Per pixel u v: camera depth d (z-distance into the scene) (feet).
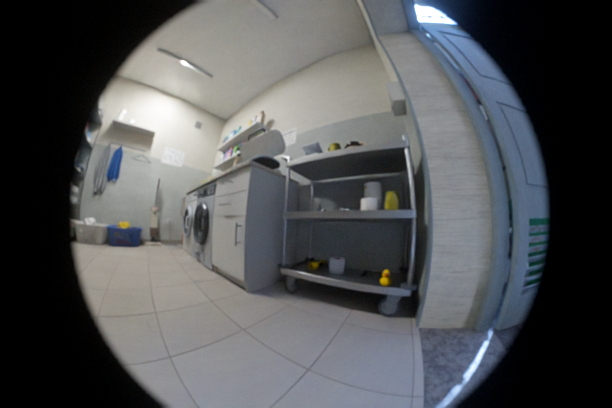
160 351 0.707
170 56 2.714
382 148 2.237
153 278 2.260
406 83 1.894
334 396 0.716
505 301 0.711
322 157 2.840
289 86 5.801
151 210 5.262
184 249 5.913
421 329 1.484
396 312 1.956
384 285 2.207
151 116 4.672
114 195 3.560
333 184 4.153
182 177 7.178
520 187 0.717
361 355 1.247
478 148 1.275
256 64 5.066
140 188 4.932
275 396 0.695
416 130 1.946
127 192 4.255
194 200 5.187
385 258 3.237
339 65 4.408
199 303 2.014
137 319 0.922
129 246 3.727
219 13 1.748
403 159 2.461
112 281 1.246
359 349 1.358
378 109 3.561
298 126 5.106
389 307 2.012
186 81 4.872
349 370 1.034
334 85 4.444
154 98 4.424
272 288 3.305
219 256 3.512
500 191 1.003
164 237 6.223
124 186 4.065
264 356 1.210
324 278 2.572
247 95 7.238
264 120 6.363
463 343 0.854
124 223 3.681
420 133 1.821
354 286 2.274
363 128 3.790
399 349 1.217
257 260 3.197
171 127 6.011
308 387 0.832
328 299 2.876
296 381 0.903
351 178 3.887
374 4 1.125
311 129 4.767
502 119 0.776
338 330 1.811
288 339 1.577
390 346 1.312
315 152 3.272
